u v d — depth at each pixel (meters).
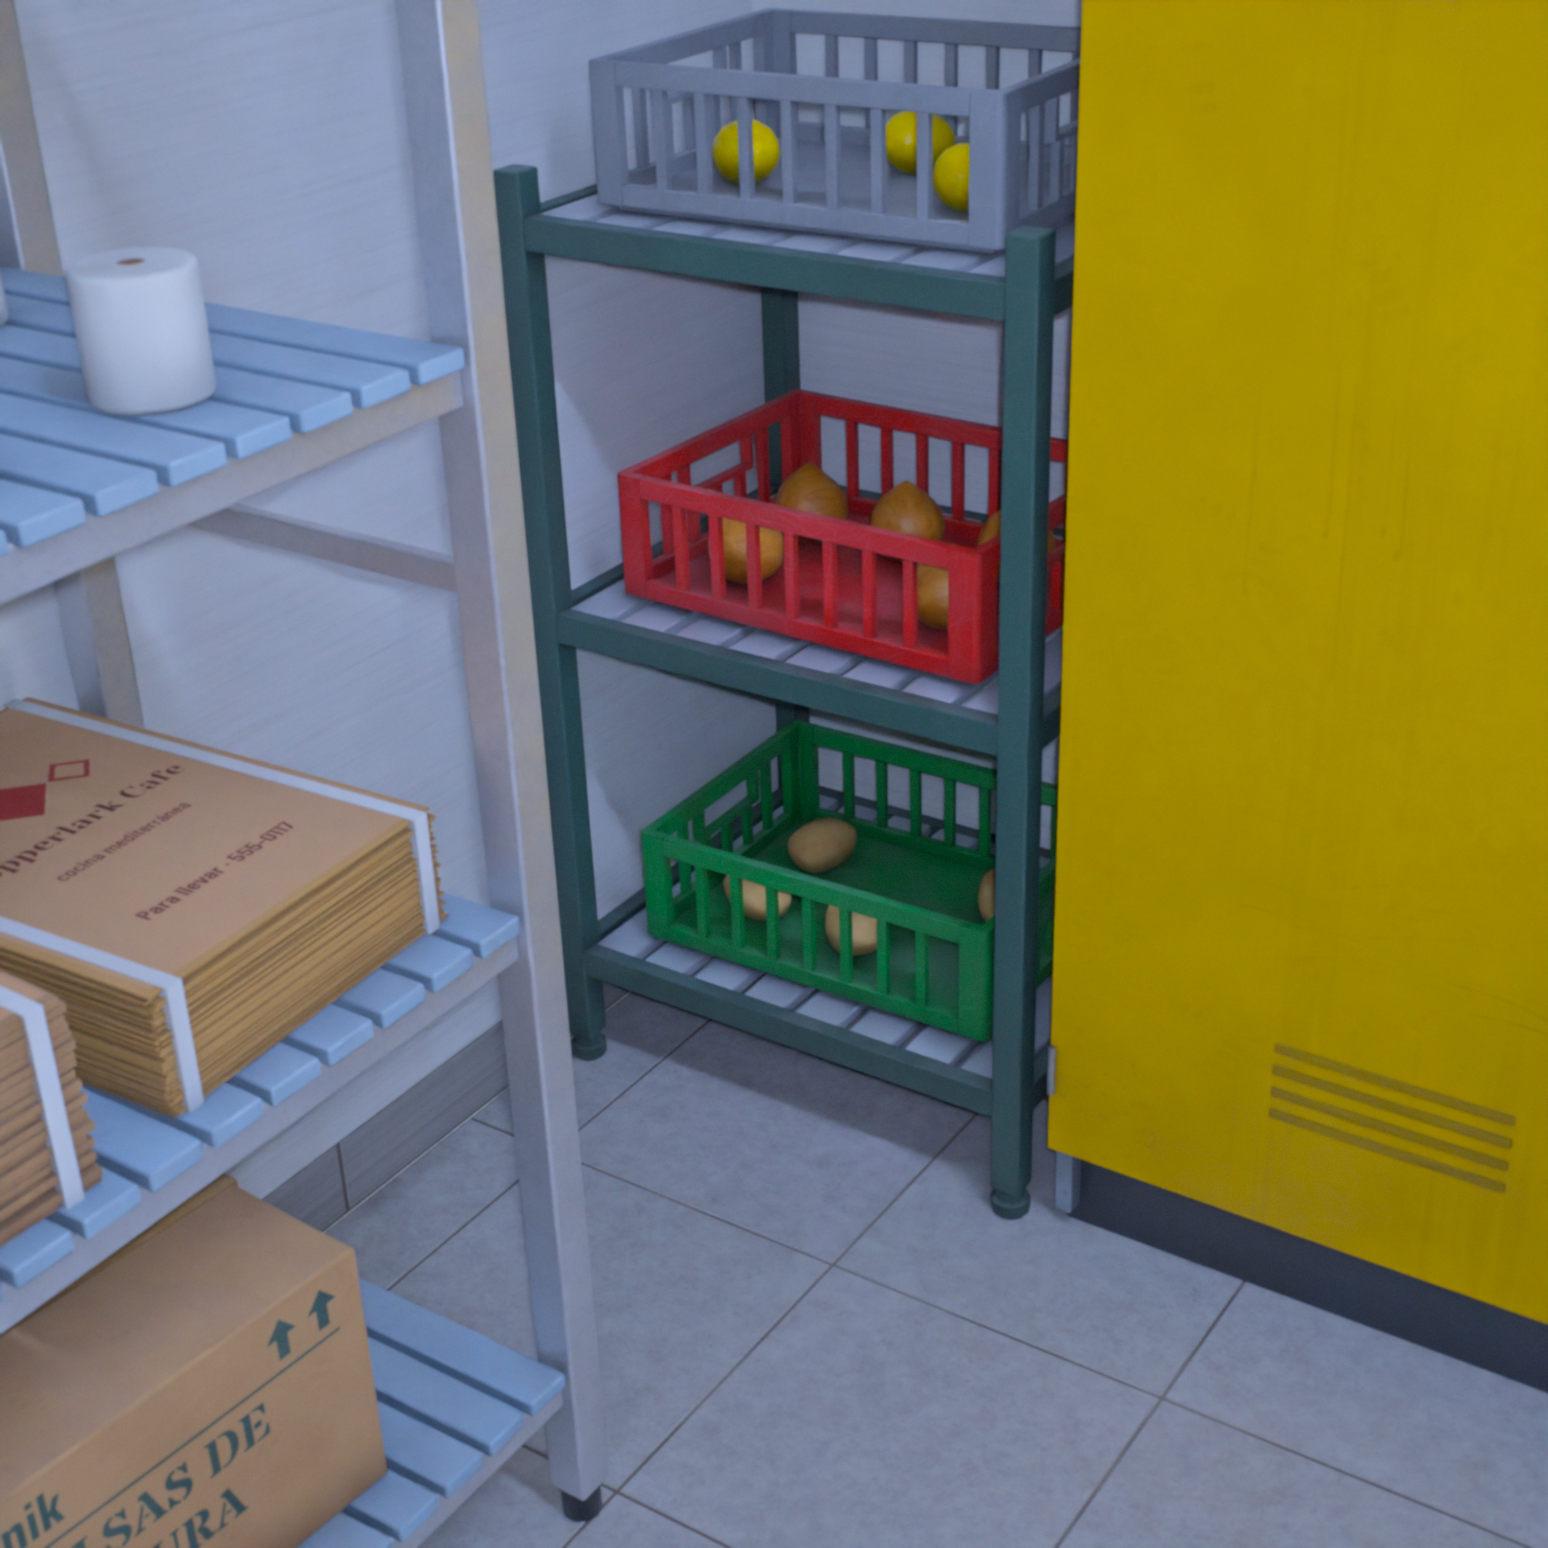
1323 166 1.538
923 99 1.764
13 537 1.108
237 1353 1.467
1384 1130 1.833
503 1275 2.081
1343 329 1.578
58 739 1.598
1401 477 1.598
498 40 1.961
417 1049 2.202
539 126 2.033
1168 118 1.587
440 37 1.266
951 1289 2.043
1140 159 1.611
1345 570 1.652
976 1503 1.812
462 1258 2.105
